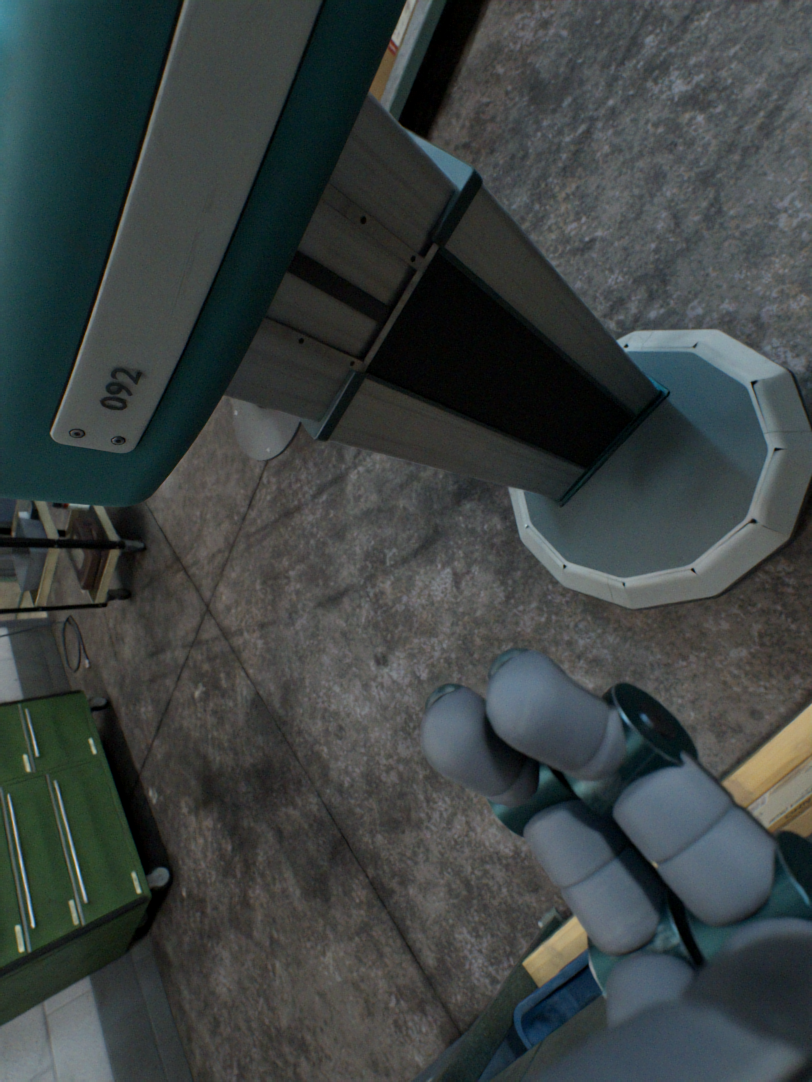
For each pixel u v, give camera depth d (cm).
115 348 14.7
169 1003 260.1
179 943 254.1
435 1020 146.7
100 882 238.0
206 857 238.4
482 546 140.6
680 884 6.1
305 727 191.1
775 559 96.4
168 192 12.4
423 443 59.8
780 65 98.1
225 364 17.1
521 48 136.8
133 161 11.7
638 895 6.9
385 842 161.9
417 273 41.6
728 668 100.9
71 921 221.0
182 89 11.2
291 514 201.0
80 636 368.8
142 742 291.7
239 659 223.9
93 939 229.6
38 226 11.8
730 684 100.6
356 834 170.9
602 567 93.6
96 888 235.3
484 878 137.1
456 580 146.2
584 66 124.7
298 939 190.2
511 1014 98.2
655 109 113.3
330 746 181.2
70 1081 222.5
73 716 301.2
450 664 146.7
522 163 135.6
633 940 6.8
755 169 100.3
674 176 110.2
